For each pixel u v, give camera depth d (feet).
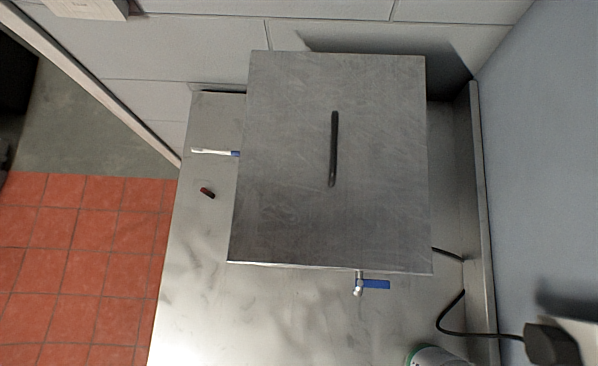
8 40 5.873
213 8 2.001
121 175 5.719
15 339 5.085
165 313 2.318
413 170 1.611
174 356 2.246
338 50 2.288
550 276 1.577
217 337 2.271
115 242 5.422
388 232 1.535
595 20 1.448
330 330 2.267
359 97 1.720
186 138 2.659
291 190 1.598
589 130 1.405
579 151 1.446
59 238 5.458
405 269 1.491
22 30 2.260
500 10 1.890
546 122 1.660
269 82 1.754
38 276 5.309
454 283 2.330
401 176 1.604
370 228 1.542
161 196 5.607
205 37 2.248
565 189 1.511
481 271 2.086
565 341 1.268
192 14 2.057
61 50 2.443
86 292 5.228
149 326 5.079
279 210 1.573
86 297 5.208
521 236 1.811
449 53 2.254
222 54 2.407
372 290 2.328
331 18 2.019
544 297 1.611
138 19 2.126
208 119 2.699
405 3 1.880
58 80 6.231
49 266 5.345
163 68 2.618
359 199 1.579
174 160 4.582
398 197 1.578
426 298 2.308
